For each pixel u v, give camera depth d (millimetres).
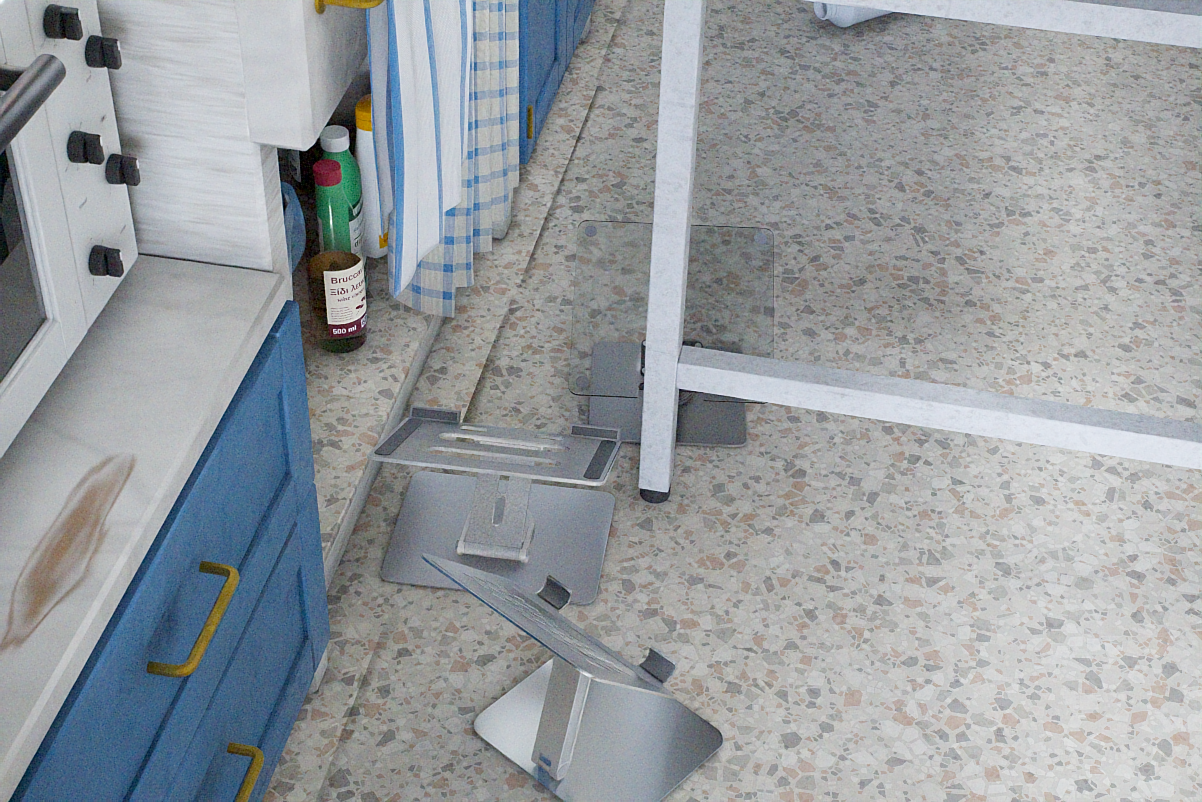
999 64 3065
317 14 1477
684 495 2217
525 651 2013
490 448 2057
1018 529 2188
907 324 2498
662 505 2202
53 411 1440
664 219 1945
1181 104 2978
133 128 1530
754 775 1890
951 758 1915
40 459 1397
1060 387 2400
